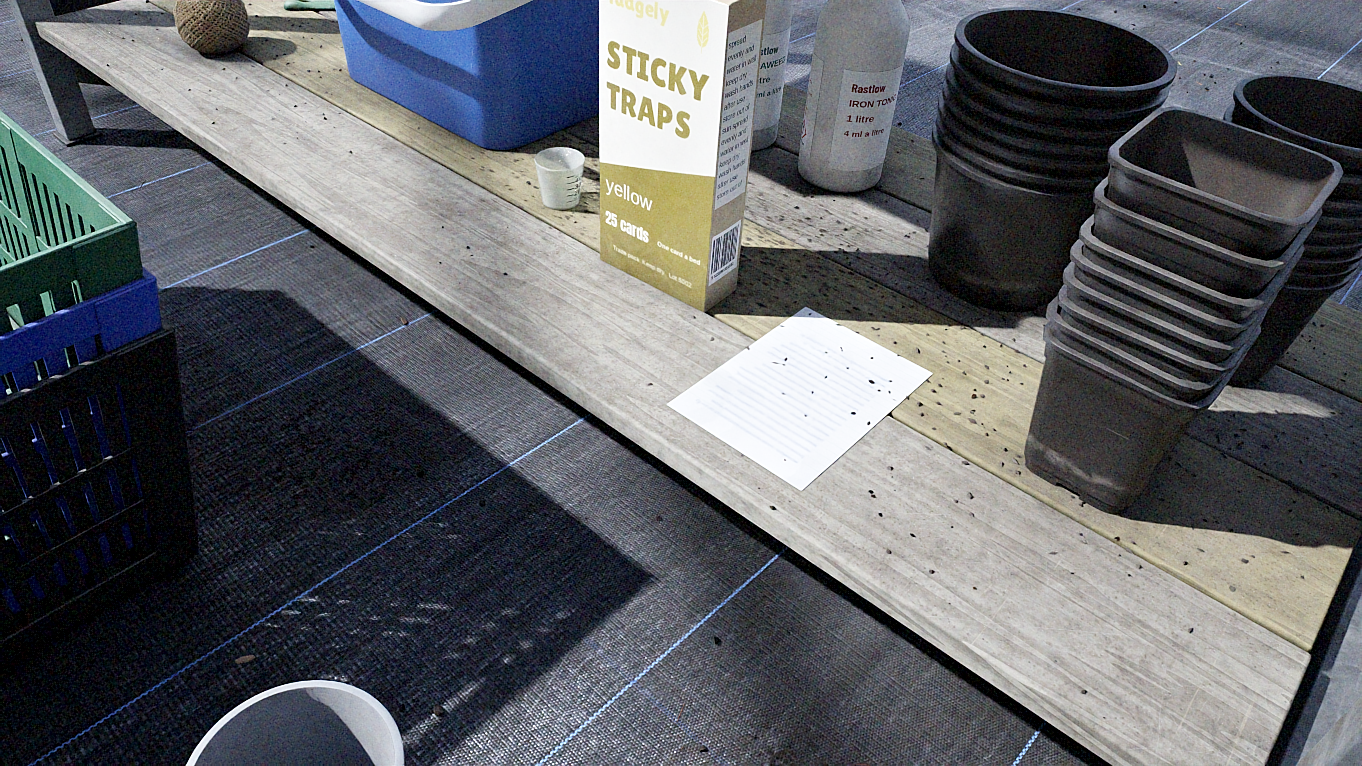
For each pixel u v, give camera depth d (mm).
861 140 942
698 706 731
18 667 724
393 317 1082
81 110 1347
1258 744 529
